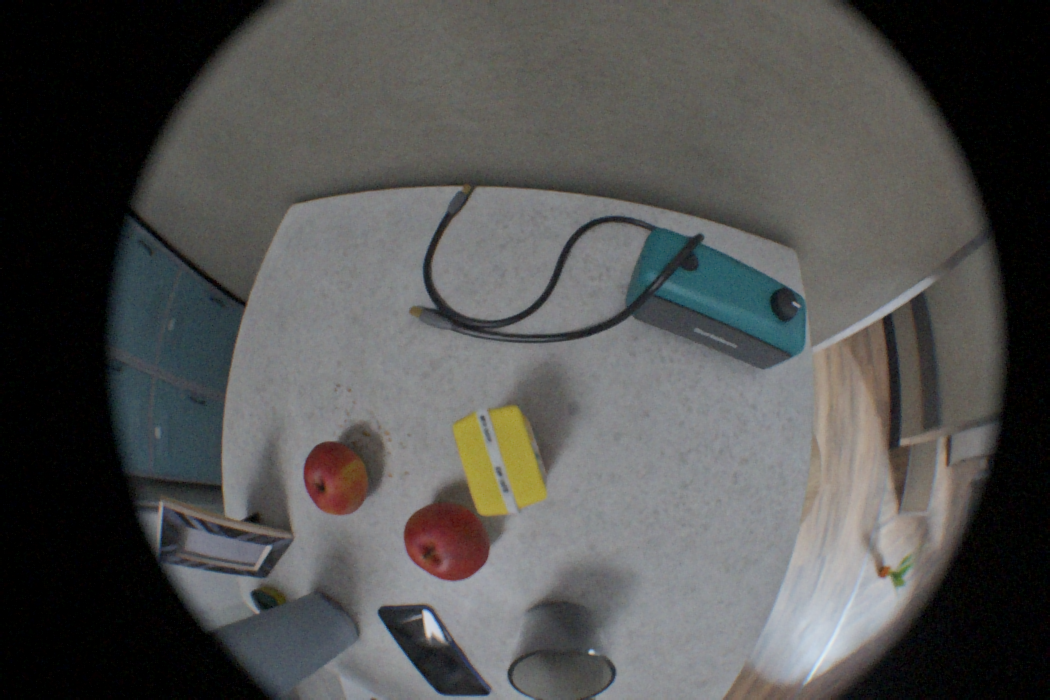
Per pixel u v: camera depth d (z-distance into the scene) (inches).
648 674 7.77
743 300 9.17
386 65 7.00
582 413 11.24
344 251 13.12
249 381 11.17
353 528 9.68
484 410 7.15
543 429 11.07
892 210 7.40
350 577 8.94
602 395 11.42
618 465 10.74
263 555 7.57
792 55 4.18
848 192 8.50
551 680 6.21
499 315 12.19
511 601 9.19
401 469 10.53
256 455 10.11
